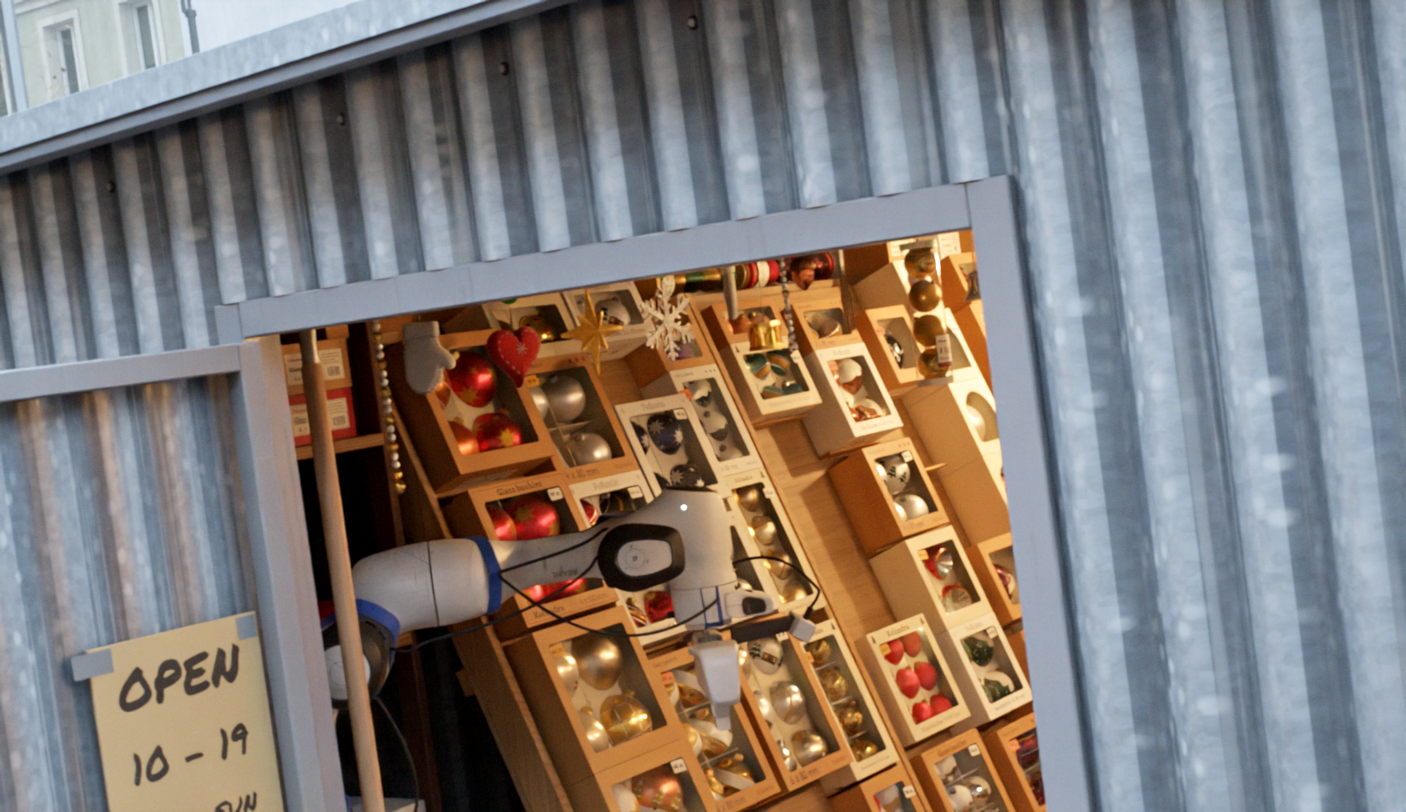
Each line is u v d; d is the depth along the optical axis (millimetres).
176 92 2136
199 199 2373
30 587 2100
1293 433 1691
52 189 2504
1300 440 1689
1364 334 1645
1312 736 1702
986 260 1814
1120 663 1787
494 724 3194
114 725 2152
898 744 3825
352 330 3214
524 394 3405
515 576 2828
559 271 2079
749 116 1938
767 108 1937
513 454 3320
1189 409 1735
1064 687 1817
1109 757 1796
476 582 2738
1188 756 1757
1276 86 1664
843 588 4029
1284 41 1647
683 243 1991
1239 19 1678
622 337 3704
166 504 2226
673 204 1988
